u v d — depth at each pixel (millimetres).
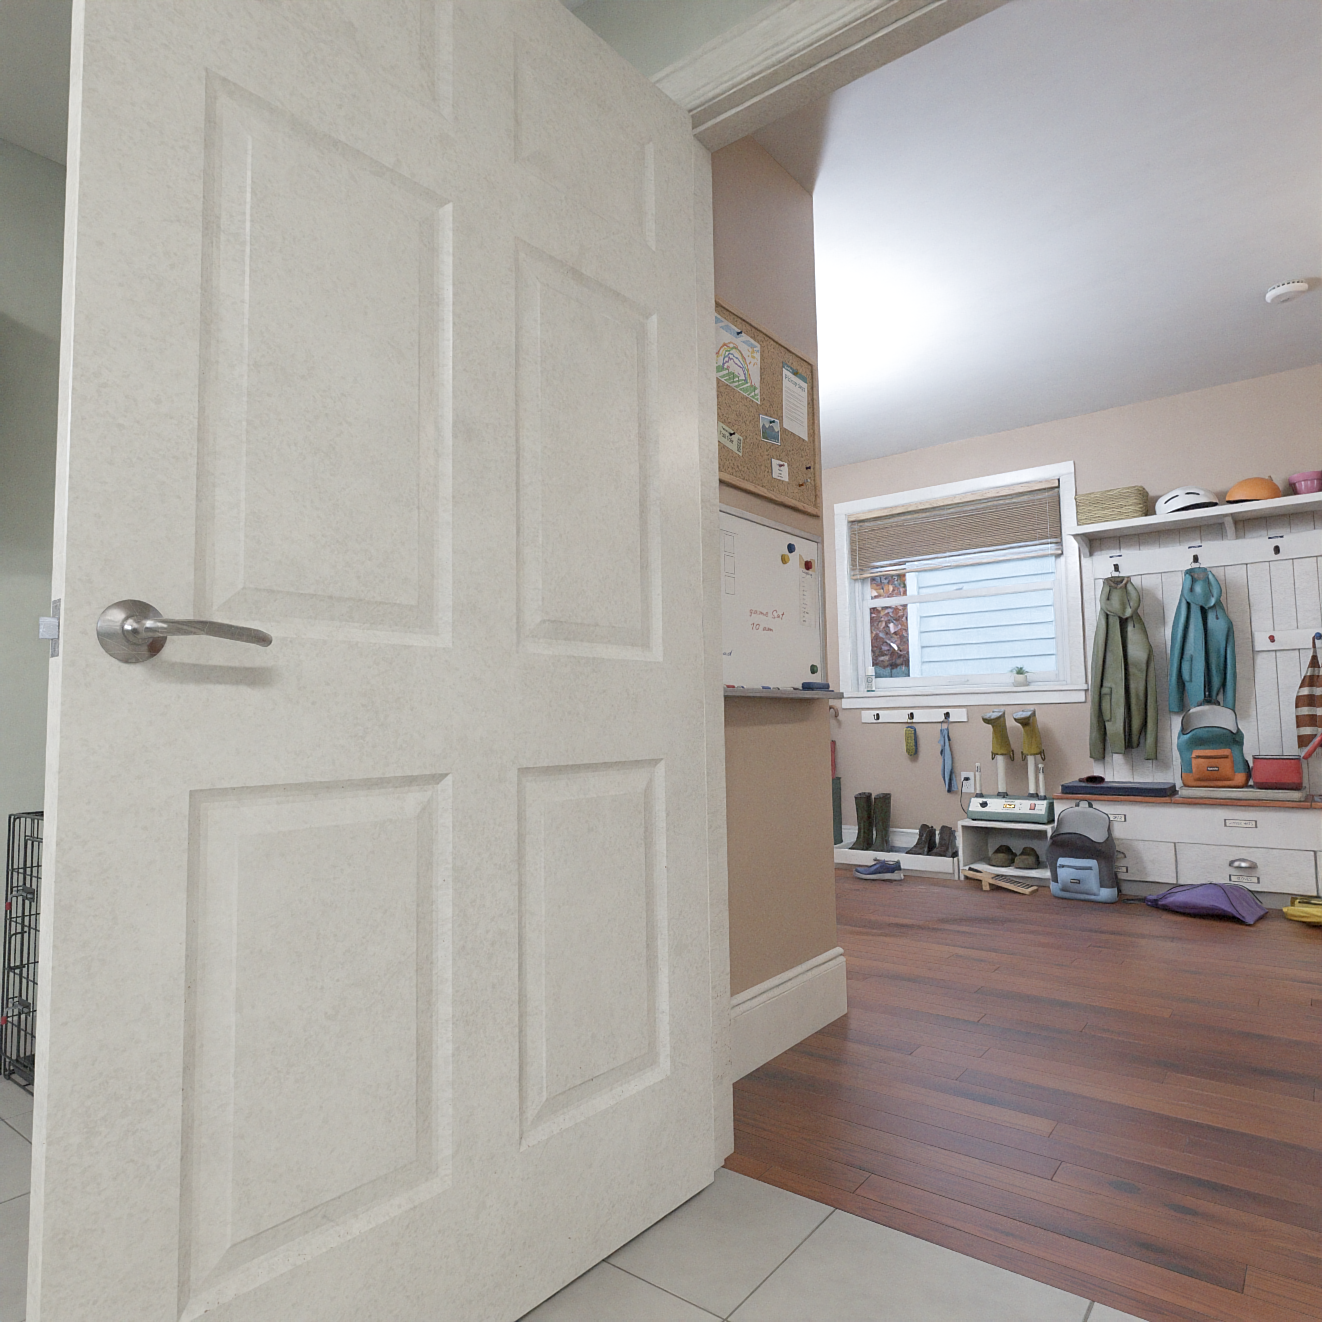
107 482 875
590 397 1436
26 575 2319
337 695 1053
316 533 1047
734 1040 2022
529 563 1316
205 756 931
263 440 1004
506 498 1279
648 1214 1419
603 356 1467
